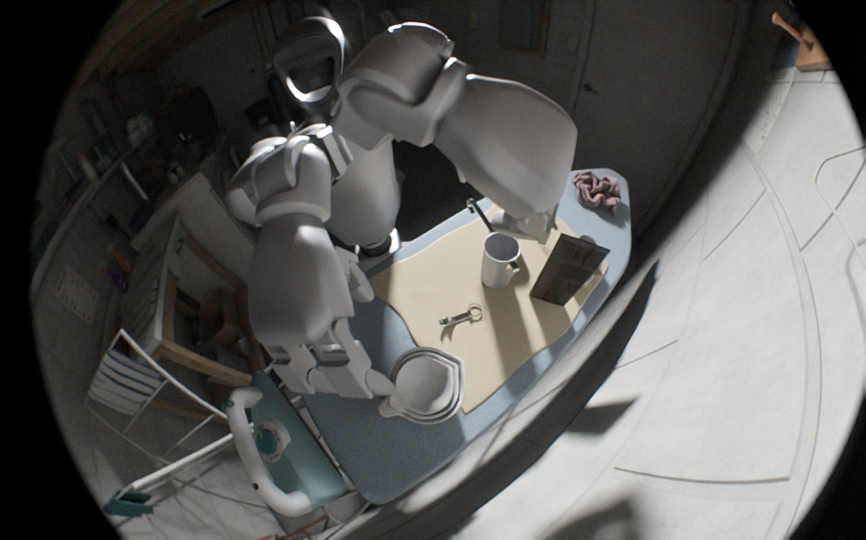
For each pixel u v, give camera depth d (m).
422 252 0.484
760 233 0.133
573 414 0.377
